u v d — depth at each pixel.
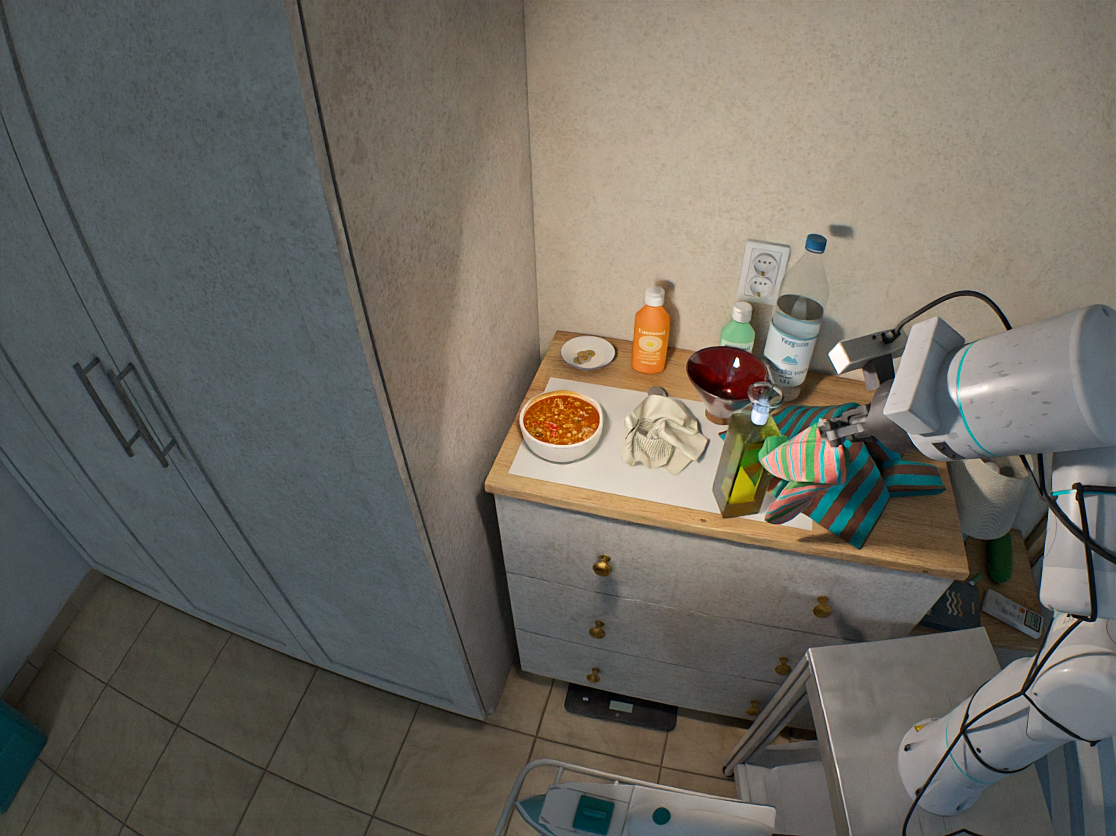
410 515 0.820
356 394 0.672
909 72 0.723
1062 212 0.765
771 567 0.927
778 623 1.035
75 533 1.553
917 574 0.841
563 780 1.383
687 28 0.788
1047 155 0.717
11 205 0.618
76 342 0.797
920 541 0.847
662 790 0.558
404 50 0.549
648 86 0.871
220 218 0.551
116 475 1.101
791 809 1.083
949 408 0.417
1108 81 0.591
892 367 0.544
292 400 0.729
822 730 0.824
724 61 0.808
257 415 0.777
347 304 0.579
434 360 0.795
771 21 0.742
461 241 0.803
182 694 1.529
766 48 0.774
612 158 0.977
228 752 1.417
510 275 1.034
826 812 1.068
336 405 0.697
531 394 1.121
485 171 0.831
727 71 0.817
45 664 1.557
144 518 1.215
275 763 1.402
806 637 1.044
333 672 1.603
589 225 1.082
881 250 0.939
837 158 0.858
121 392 0.761
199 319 0.672
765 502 0.919
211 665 1.603
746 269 1.040
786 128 0.852
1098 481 0.341
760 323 1.120
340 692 1.558
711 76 0.830
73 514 1.423
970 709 0.623
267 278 0.594
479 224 0.852
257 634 1.519
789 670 1.091
